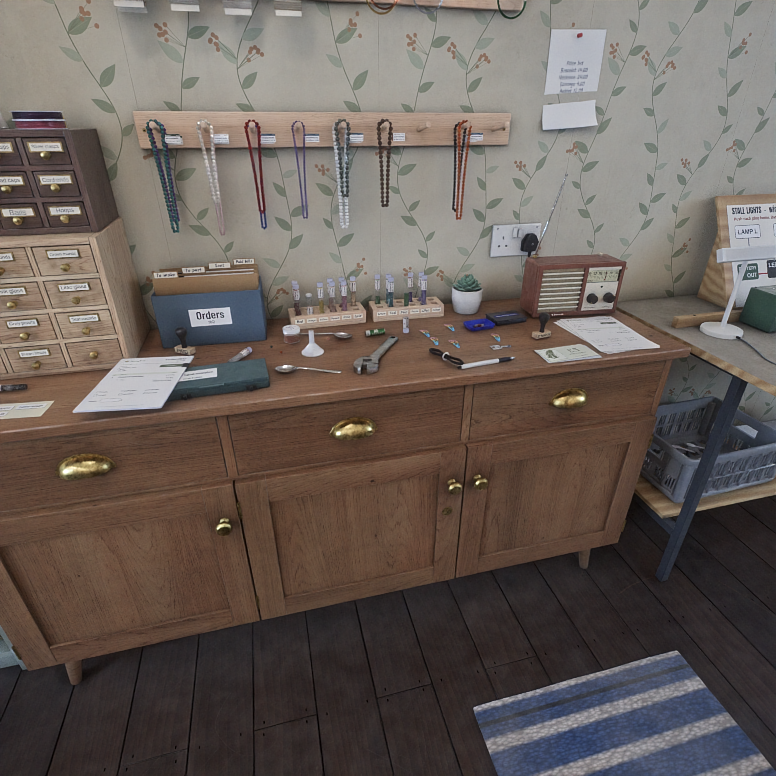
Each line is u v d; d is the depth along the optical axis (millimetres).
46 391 944
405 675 1259
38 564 982
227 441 971
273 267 1235
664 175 1385
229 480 1012
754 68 1303
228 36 994
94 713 1178
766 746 1116
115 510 959
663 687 1228
